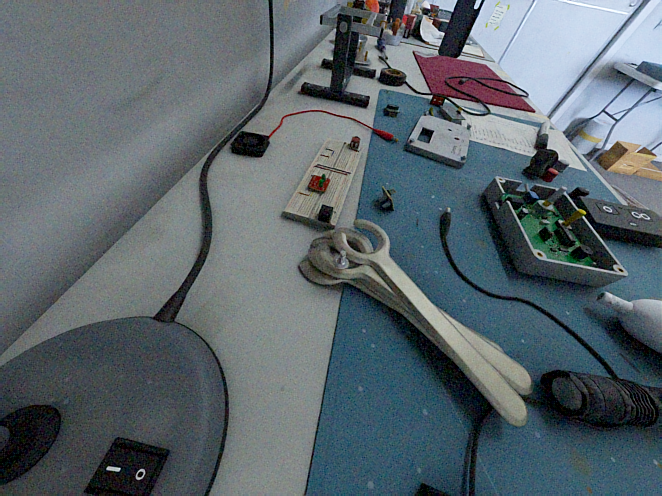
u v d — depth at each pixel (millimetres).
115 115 196
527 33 2212
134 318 147
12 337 163
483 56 856
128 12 188
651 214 293
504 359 163
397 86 539
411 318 178
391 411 149
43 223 166
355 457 133
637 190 2235
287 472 128
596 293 231
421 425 147
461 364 154
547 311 207
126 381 125
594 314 215
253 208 246
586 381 150
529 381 156
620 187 2229
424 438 143
